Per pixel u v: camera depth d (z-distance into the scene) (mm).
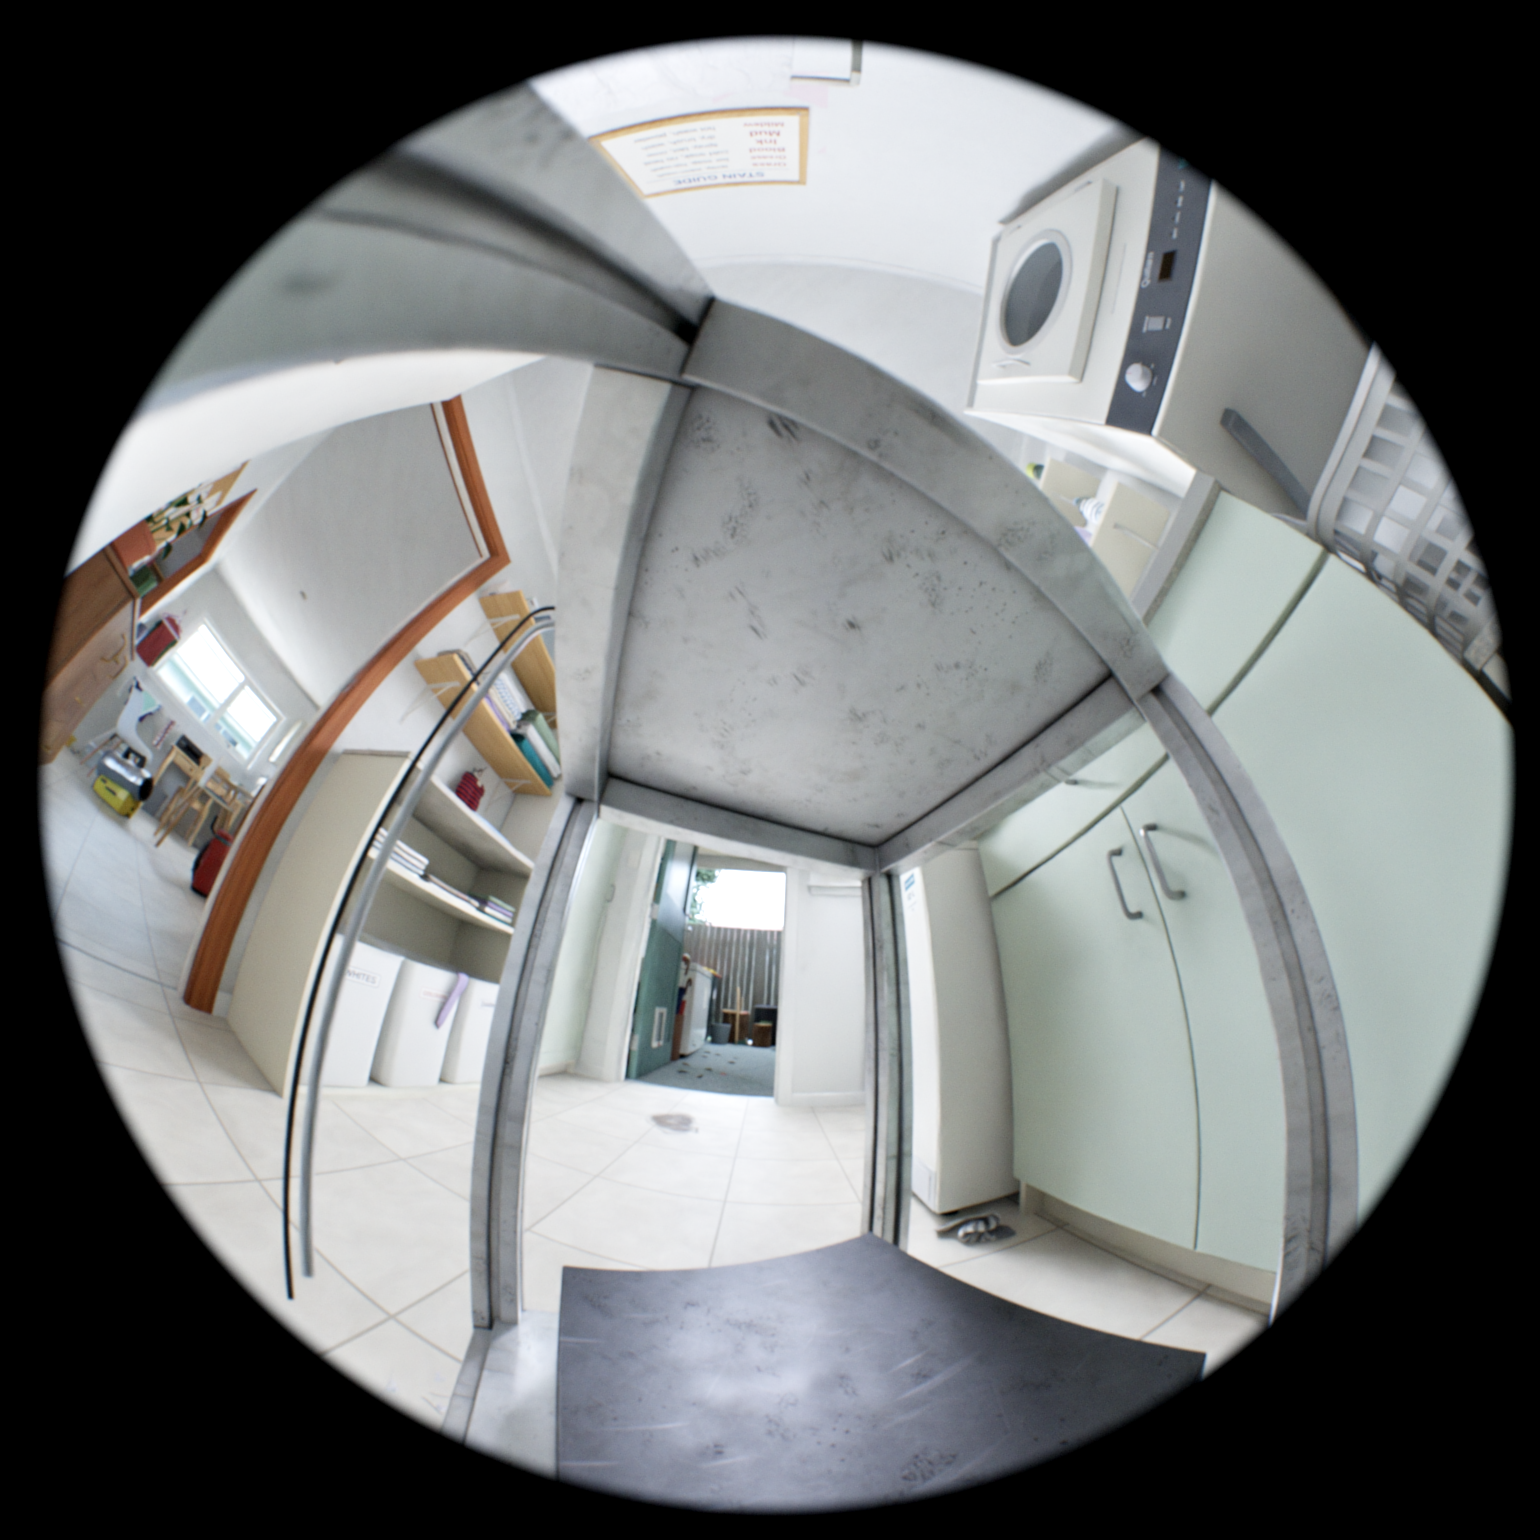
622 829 2089
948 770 329
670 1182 516
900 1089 296
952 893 769
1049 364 298
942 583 186
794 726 294
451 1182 246
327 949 68
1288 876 71
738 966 4812
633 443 105
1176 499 453
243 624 1216
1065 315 200
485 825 944
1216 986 177
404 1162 223
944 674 240
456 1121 457
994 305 333
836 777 347
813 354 78
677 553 181
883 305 673
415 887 722
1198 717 141
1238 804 109
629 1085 1325
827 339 73
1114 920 360
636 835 2168
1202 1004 187
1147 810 330
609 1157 576
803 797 378
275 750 1925
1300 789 122
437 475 1099
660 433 109
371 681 733
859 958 1757
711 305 62
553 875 288
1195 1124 123
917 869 830
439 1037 633
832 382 86
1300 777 122
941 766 325
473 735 1236
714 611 213
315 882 414
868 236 358
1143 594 299
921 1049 633
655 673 254
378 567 1434
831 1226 375
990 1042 559
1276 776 149
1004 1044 552
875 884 439
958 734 289
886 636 221
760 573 192
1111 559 660
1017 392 442
